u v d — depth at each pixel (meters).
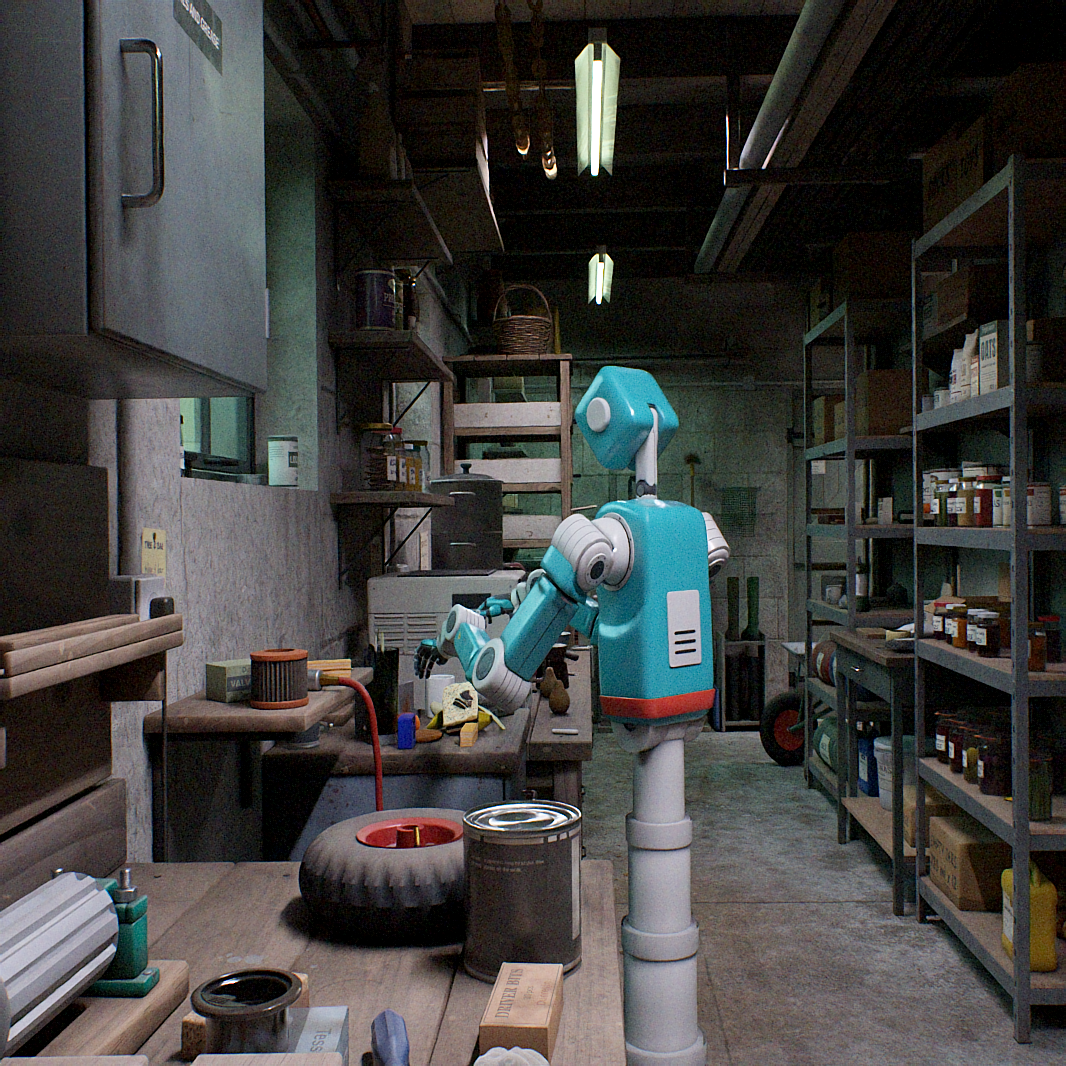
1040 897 3.305
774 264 5.751
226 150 1.272
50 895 0.917
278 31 2.255
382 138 2.795
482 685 1.860
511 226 6.798
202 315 1.187
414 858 1.183
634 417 1.884
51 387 1.303
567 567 1.816
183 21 1.137
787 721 6.857
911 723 5.983
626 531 1.876
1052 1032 3.304
